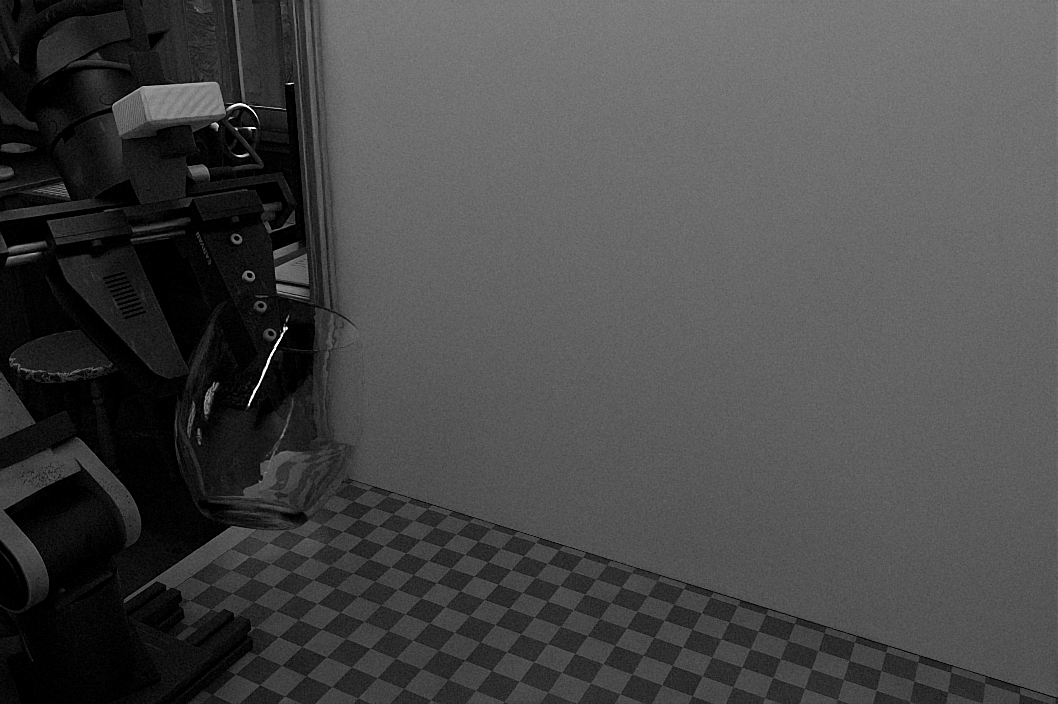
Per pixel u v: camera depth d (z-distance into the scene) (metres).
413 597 0.860
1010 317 0.677
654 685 0.761
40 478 0.651
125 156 0.436
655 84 0.740
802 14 0.673
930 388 0.720
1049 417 0.687
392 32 0.834
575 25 0.754
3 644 2.061
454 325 0.911
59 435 0.674
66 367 2.326
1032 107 0.627
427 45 0.822
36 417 3.053
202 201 0.466
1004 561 0.738
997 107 0.636
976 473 0.725
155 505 2.585
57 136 0.449
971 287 0.682
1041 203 0.643
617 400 0.854
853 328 0.732
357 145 0.893
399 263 0.917
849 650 0.804
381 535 0.950
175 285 3.198
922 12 0.638
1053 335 0.668
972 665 0.780
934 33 0.639
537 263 0.844
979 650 0.773
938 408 0.722
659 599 0.864
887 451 0.752
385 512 0.990
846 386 0.750
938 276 0.690
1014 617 0.750
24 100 0.447
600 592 0.872
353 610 0.842
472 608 0.847
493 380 0.911
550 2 0.757
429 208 0.879
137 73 0.408
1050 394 0.682
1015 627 0.752
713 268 0.769
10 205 2.758
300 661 0.780
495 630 0.820
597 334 0.840
